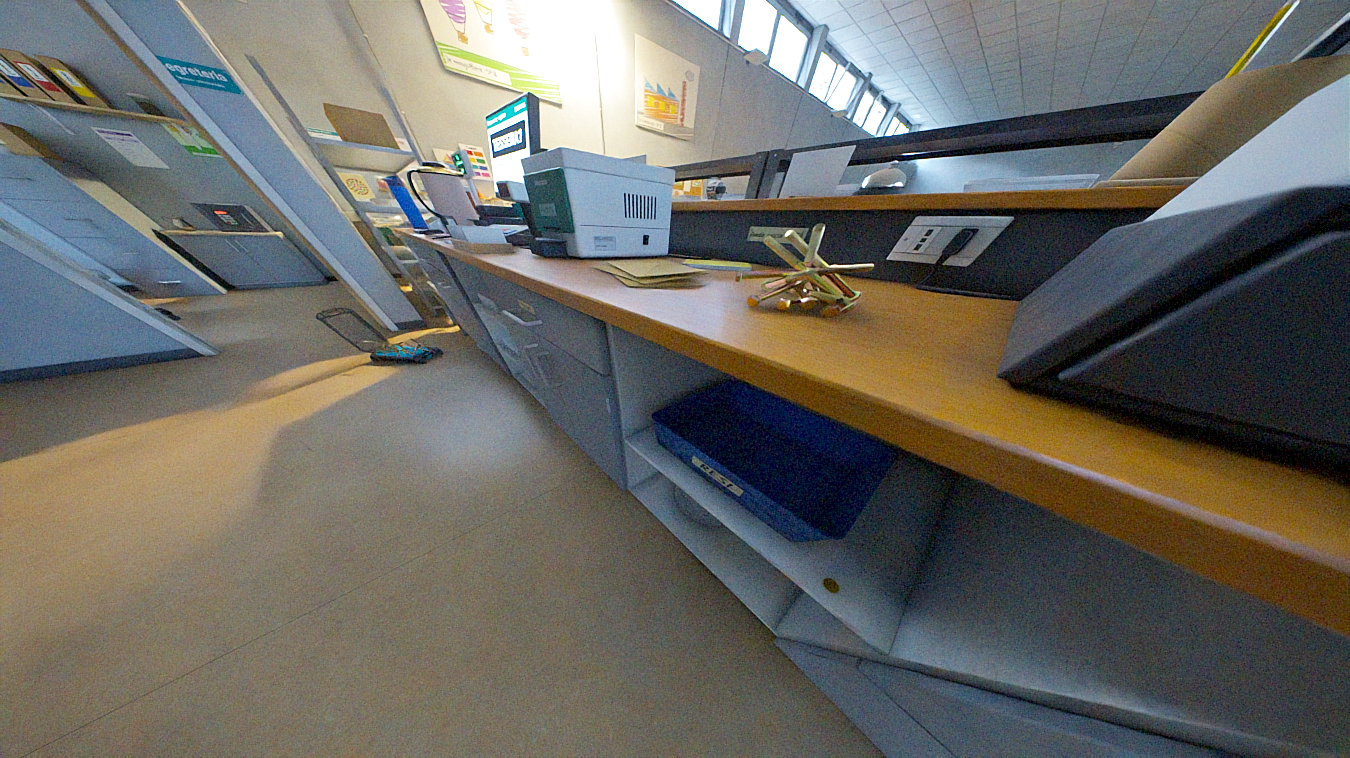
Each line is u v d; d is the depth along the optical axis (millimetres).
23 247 1208
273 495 909
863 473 506
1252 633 150
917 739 339
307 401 1363
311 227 1645
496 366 1772
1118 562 224
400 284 3738
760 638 642
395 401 1394
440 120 3374
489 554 777
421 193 3595
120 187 2527
